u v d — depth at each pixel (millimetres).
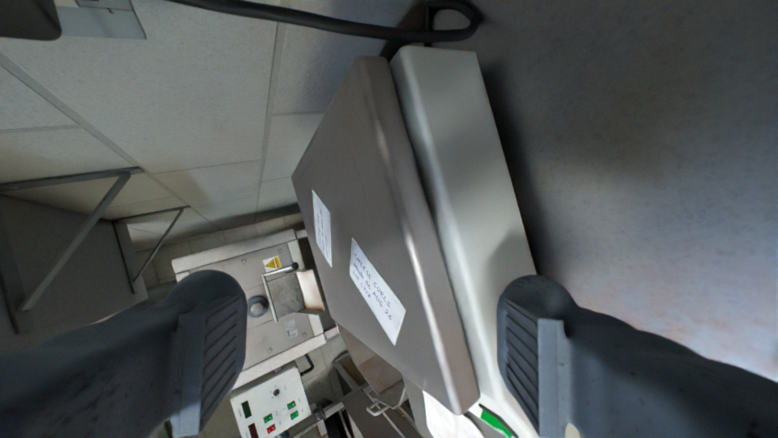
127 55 211
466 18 203
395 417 1171
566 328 86
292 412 1127
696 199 124
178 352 79
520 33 172
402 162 151
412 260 150
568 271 184
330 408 1377
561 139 167
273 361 1135
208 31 211
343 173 204
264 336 1135
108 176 414
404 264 157
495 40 188
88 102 250
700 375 52
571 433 185
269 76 290
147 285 1498
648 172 136
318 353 1891
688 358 60
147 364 69
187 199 698
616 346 68
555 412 79
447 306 154
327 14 228
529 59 172
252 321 1120
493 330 161
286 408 1118
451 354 151
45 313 393
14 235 378
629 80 133
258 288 1146
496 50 189
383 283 189
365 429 1114
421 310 154
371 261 200
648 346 67
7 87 207
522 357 92
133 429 65
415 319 163
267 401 1089
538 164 184
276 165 623
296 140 502
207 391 83
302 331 1209
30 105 232
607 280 165
